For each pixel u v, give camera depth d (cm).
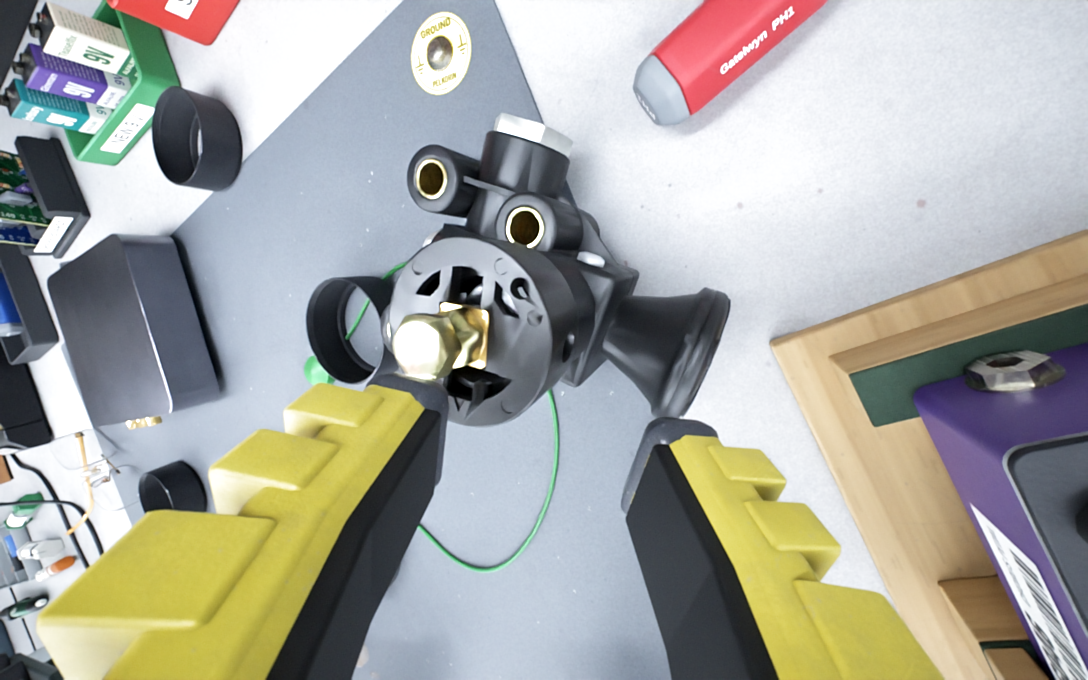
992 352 9.9
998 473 7.6
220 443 31.4
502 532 21.3
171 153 25.7
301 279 24.5
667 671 18.7
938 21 11.8
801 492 15.3
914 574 13.5
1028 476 7.0
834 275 13.8
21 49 34.6
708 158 14.8
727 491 5.4
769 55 13.5
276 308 25.9
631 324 12.7
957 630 13.2
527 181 13.5
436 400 6.0
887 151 12.7
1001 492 7.9
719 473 5.7
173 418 33.8
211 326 29.3
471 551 22.4
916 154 12.4
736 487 5.5
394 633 26.4
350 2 20.0
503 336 8.4
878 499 13.6
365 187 21.3
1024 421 7.6
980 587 12.4
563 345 8.7
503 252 8.1
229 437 30.7
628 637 19.2
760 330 15.0
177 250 29.5
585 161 16.6
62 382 42.7
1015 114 11.5
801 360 13.8
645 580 5.9
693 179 15.1
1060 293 10.3
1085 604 7.0
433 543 23.3
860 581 15.0
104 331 28.7
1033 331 9.6
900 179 12.7
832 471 14.0
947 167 12.2
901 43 12.2
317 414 5.0
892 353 11.3
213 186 24.9
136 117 27.2
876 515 13.7
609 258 14.1
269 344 26.8
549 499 19.6
